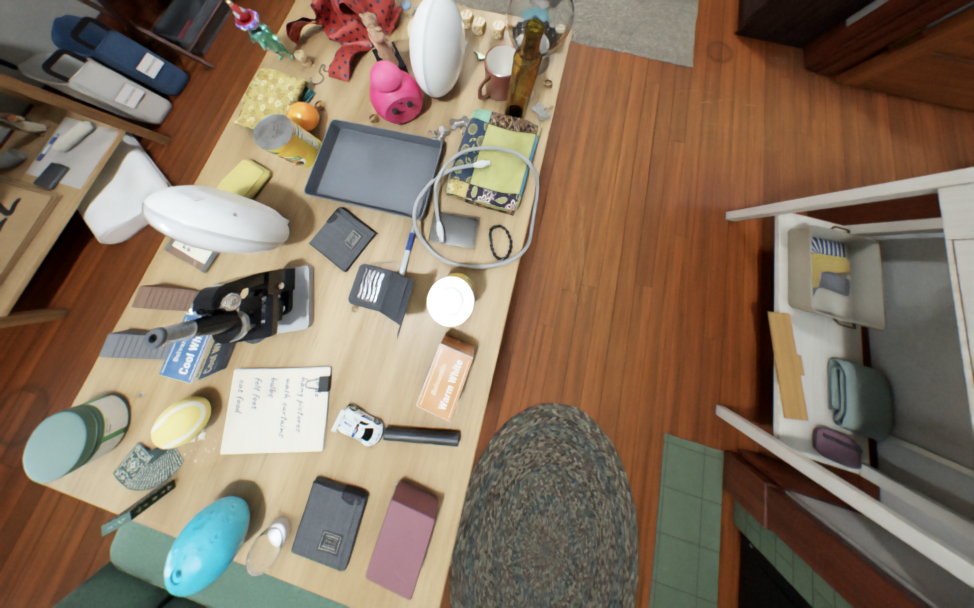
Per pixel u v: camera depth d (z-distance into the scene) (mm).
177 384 480
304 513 424
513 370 1134
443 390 420
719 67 1490
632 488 1032
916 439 847
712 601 948
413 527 394
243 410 464
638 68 1493
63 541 1007
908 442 853
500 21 633
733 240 1259
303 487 442
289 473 446
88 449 416
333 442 457
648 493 1028
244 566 527
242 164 561
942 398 821
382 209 551
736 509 1004
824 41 1412
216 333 359
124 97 1253
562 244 1260
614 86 1466
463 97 618
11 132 1242
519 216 549
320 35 664
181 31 1548
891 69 1313
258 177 553
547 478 1039
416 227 511
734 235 1264
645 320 1177
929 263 910
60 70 1228
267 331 414
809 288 963
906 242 971
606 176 1341
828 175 1332
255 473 447
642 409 1096
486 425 1086
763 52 1512
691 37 1535
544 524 1004
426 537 392
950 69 1244
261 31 559
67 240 1284
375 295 511
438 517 431
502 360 1143
